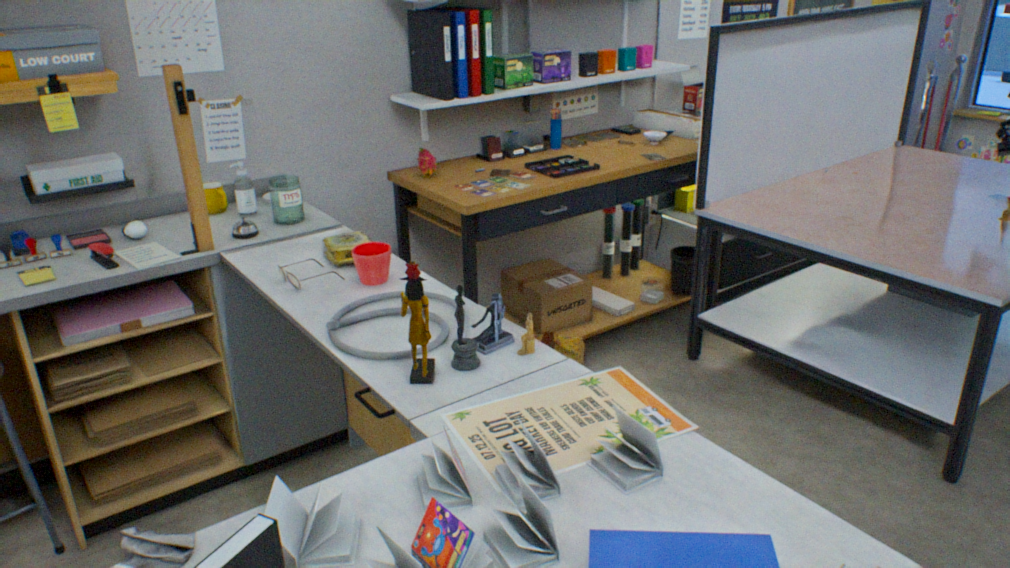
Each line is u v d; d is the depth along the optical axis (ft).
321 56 9.839
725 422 10.465
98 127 8.647
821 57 11.871
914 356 10.409
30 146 8.334
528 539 4.055
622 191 10.947
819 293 12.248
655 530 4.270
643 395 5.508
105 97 8.595
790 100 11.724
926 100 17.351
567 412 5.329
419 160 10.530
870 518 8.729
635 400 5.451
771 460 9.703
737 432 10.253
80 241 8.392
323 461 9.835
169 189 9.284
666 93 13.563
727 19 13.850
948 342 10.743
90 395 8.056
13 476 9.285
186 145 7.739
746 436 10.169
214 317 8.511
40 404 7.756
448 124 11.221
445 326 6.404
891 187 11.843
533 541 4.064
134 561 4.122
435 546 3.973
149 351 8.874
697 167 10.882
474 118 11.444
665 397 11.049
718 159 11.100
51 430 7.895
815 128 12.364
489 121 11.613
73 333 7.848
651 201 14.176
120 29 8.474
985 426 10.293
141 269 7.775
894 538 8.439
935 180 12.126
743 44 10.661
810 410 10.694
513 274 12.080
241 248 8.249
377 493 4.592
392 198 11.070
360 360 6.034
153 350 8.894
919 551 8.260
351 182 10.623
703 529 4.271
